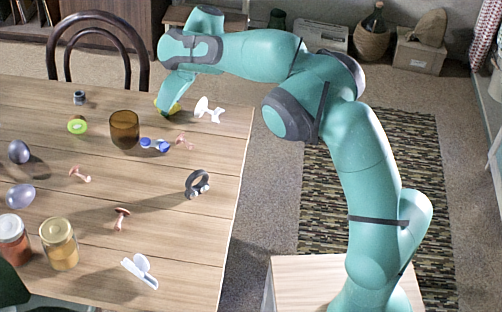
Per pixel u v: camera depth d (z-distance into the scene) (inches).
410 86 120.15
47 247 47.89
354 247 42.39
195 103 65.35
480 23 115.75
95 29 68.02
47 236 45.73
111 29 113.03
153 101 65.04
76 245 50.53
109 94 65.33
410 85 120.40
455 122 113.16
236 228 90.41
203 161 59.13
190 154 59.68
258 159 101.34
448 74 124.75
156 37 117.24
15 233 45.62
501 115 109.99
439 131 110.74
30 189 52.31
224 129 62.72
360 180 40.77
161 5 116.78
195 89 113.38
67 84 66.06
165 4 120.40
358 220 42.02
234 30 111.83
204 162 59.04
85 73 114.45
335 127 39.91
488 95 114.24
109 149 59.23
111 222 52.72
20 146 55.38
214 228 53.29
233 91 113.85
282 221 92.12
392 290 47.92
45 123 61.18
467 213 96.24
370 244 41.62
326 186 97.92
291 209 94.00
